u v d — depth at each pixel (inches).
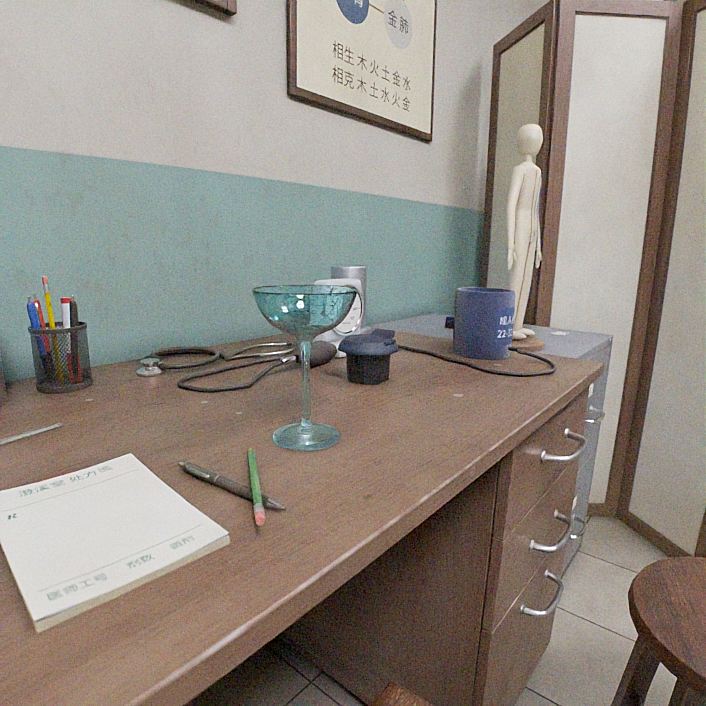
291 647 43.82
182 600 11.37
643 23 52.14
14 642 9.81
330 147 48.05
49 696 8.61
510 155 64.22
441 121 63.01
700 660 21.90
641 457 61.73
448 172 66.36
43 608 10.42
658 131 54.59
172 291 37.25
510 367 34.68
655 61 53.03
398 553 31.87
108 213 32.51
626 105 54.33
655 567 29.00
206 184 37.99
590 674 40.66
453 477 18.01
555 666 41.64
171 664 9.52
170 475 17.71
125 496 15.64
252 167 41.22
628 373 61.43
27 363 30.05
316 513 15.37
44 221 29.50
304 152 45.50
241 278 42.17
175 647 9.96
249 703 37.93
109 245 32.93
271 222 43.74
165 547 13.02
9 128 27.18
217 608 11.15
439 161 64.14
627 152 55.54
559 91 54.09
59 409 24.47
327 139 47.55
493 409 25.57
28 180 28.40
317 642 39.78
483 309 36.04
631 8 51.58
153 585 11.85
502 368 34.36
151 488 16.21
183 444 20.51
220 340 41.50
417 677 32.68
